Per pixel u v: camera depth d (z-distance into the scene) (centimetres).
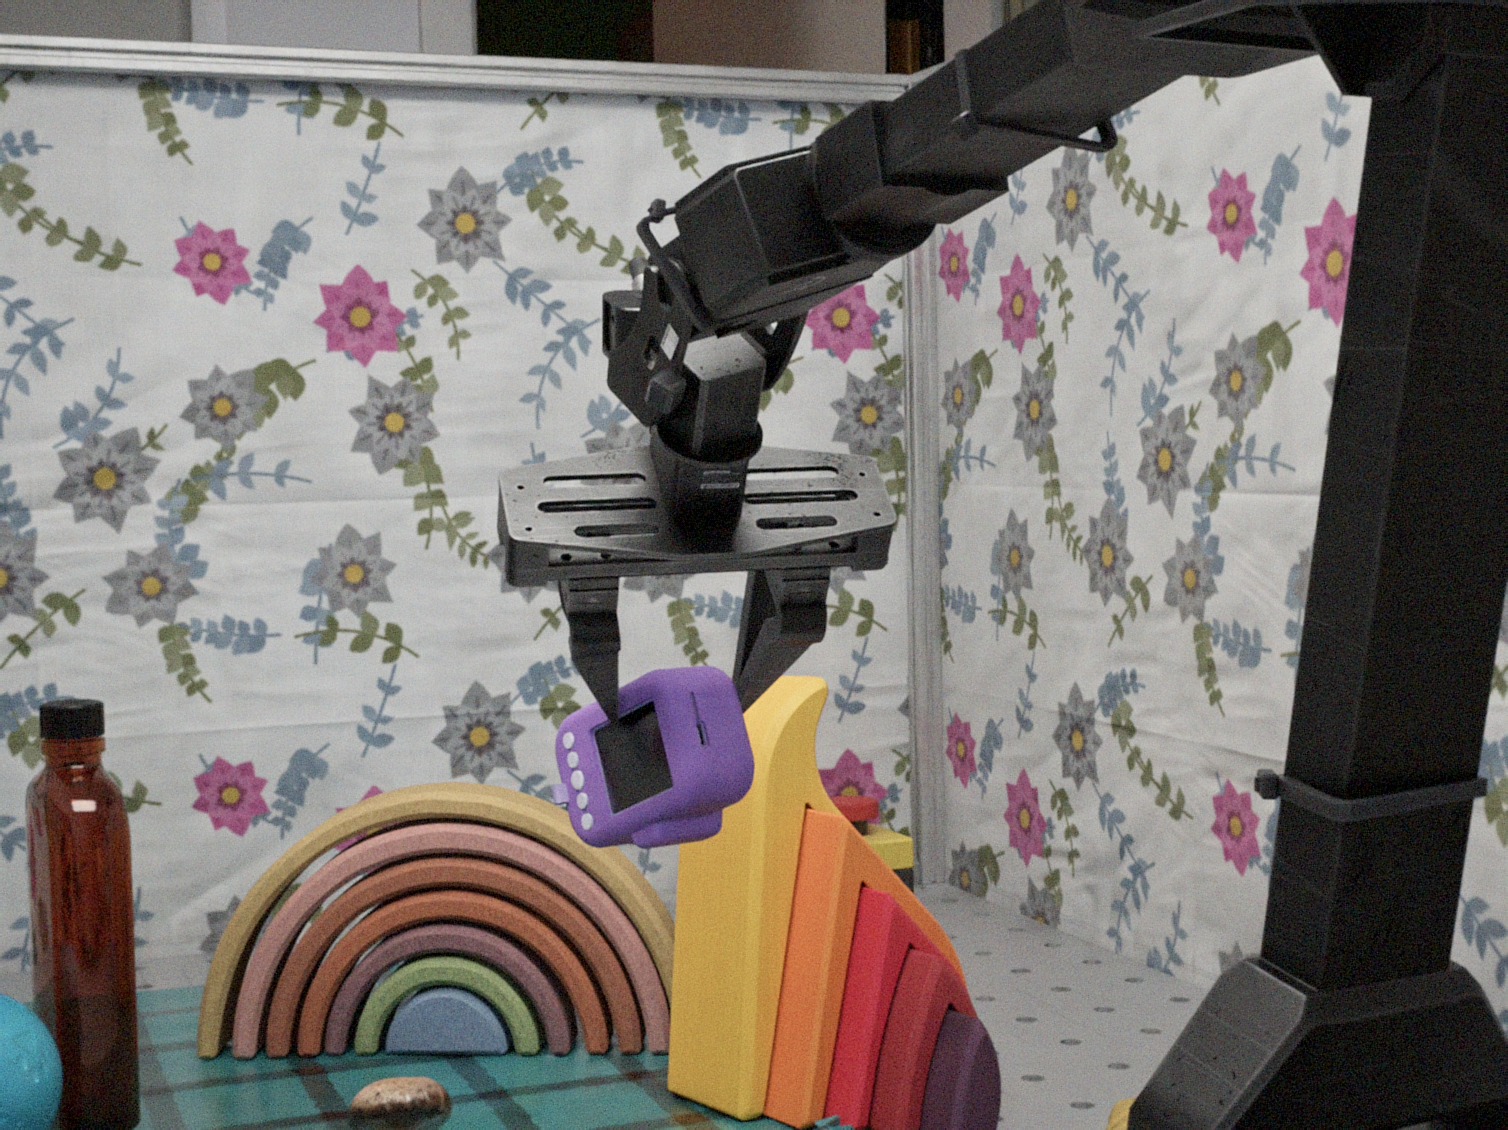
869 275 72.9
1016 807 154.0
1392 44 45.0
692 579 158.7
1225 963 130.1
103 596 143.7
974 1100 104.5
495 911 119.9
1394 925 49.6
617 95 154.8
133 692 144.7
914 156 62.1
